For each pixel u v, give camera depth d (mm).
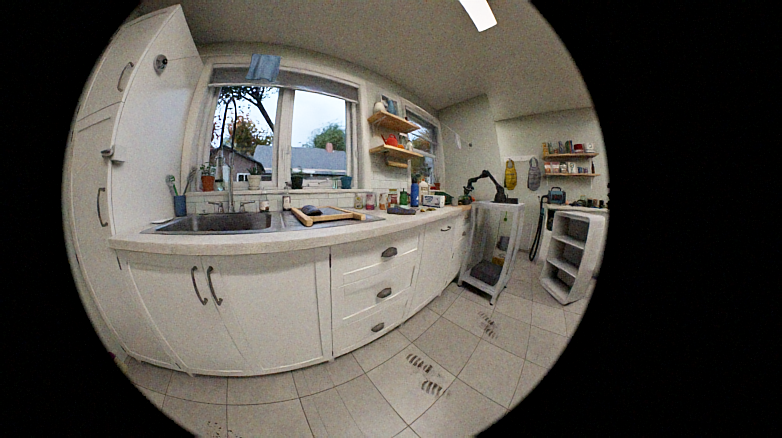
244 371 333
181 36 238
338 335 539
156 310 203
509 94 834
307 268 474
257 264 396
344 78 1129
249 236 416
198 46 533
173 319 236
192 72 506
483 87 988
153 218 389
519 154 1252
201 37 478
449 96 1435
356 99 1231
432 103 1723
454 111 1601
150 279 215
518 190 1335
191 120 650
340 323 538
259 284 404
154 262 230
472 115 1352
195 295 300
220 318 327
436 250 852
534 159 988
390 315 699
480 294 852
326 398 320
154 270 230
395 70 1217
